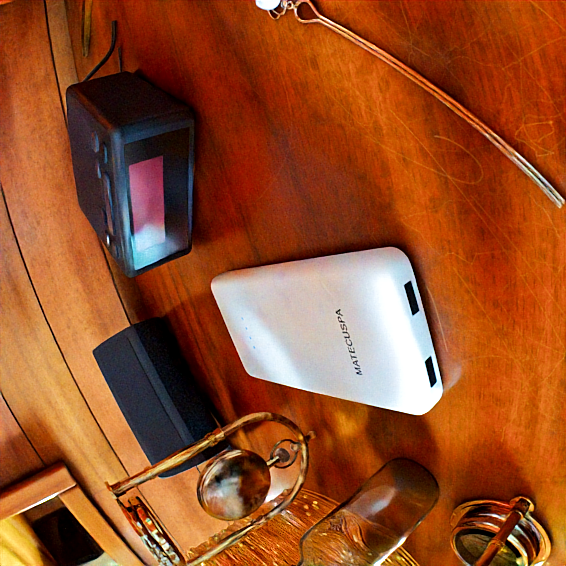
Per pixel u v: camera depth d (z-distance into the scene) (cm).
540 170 9.6
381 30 11.5
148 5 21.3
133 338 38.2
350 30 12.4
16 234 36.4
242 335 24.8
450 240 13.3
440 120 11.6
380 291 14.6
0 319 36.1
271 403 29.8
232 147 20.9
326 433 25.3
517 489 14.2
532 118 9.1
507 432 13.9
